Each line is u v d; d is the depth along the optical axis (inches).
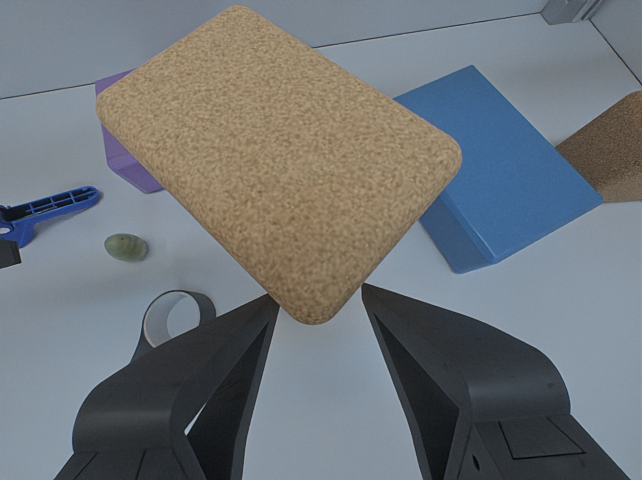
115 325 11.69
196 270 12.44
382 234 3.45
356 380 10.73
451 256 11.55
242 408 3.11
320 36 16.65
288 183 3.67
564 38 17.00
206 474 2.73
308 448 10.00
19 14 12.77
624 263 12.03
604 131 10.54
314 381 10.75
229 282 12.21
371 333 11.31
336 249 3.33
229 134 3.99
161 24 14.36
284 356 11.10
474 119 11.30
